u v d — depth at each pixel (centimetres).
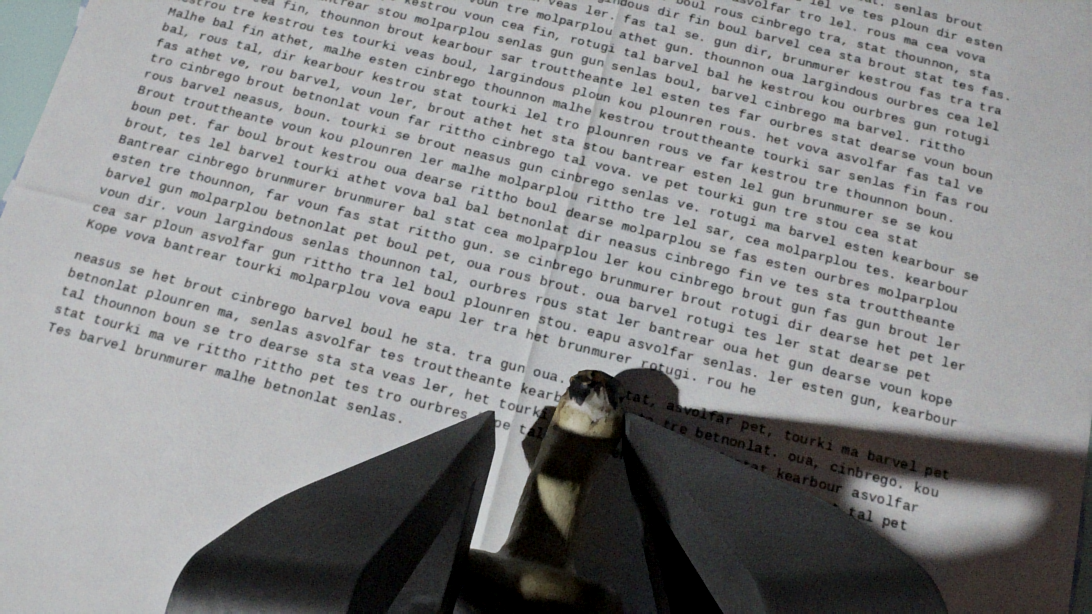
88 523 14.8
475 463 12.5
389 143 16.4
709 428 15.4
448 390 15.4
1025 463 15.4
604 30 17.0
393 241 16.0
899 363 15.7
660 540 11.6
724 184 16.4
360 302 15.7
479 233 16.1
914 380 15.7
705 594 10.8
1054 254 16.2
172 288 15.7
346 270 15.9
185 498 14.9
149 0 16.9
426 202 16.2
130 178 16.1
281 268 15.8
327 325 15.6
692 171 16.4
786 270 16.0
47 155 16.2
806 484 15.2
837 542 7.7
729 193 16.3
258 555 7.1
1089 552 15.2
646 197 16.3
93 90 16.5
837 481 15.2
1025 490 15.3
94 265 15.8
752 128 16.6
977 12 17.3
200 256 15.9
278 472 15.1
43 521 14.8
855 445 15.4
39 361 15.4
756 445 15.4
